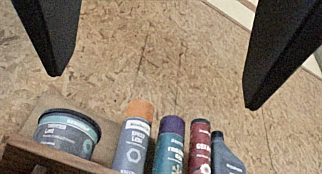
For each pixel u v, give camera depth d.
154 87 0.839
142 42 0.934
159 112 0.791
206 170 0.593
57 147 0.420
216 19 1.373
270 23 0.062
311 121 1.307
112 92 0.737
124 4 1.004
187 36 1.122
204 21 1.286
